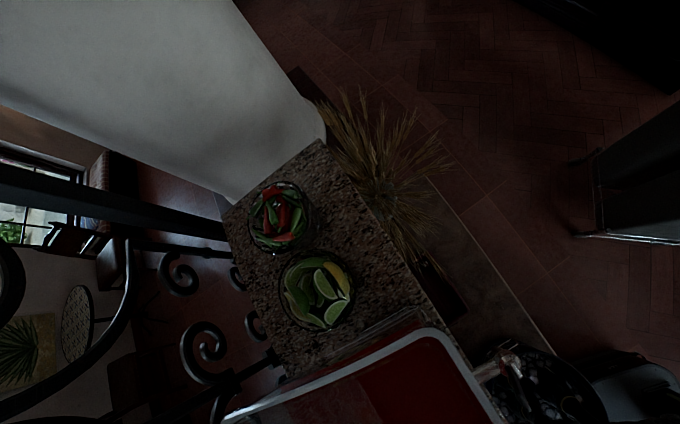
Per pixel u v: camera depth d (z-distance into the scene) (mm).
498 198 1357
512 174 1355
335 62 2085
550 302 1116
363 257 458
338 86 1993
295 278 391
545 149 1309
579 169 1208
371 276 444
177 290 378
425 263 836
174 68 512
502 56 1549
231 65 643
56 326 1530
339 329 438
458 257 839
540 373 538
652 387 700
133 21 394
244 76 702
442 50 1738
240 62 671
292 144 1067
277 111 904
